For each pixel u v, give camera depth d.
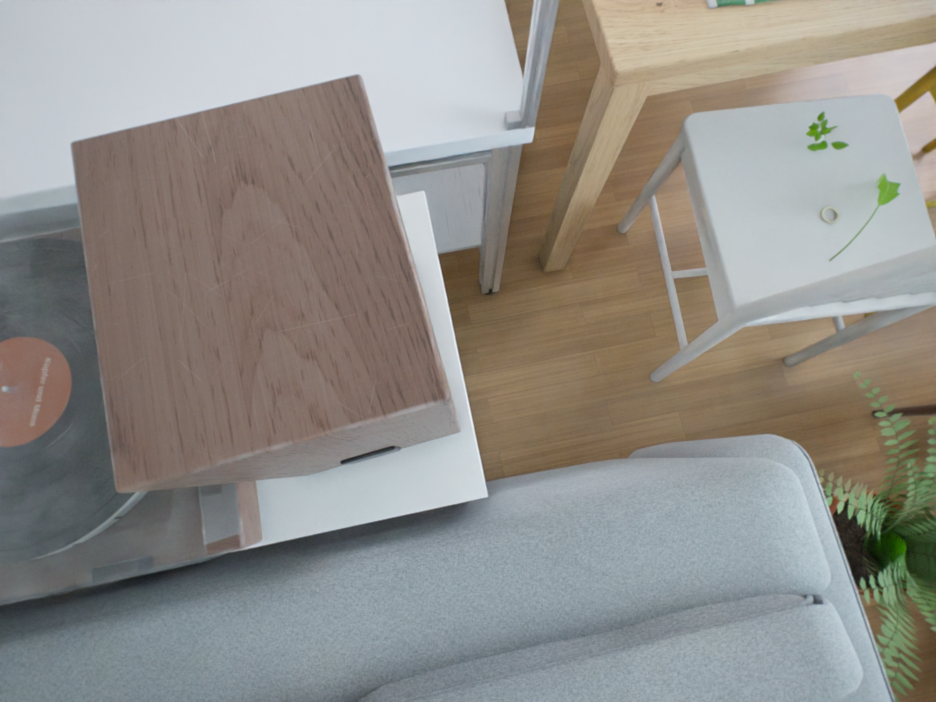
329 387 0.246
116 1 0.710
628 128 0.790
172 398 0.244
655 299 1.358
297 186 0.268
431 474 0.510
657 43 0.642
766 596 0.476
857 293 0.692
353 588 0.478
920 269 0.531
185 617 0.472
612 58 0.638
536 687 0.427
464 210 1.154
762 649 0.431
